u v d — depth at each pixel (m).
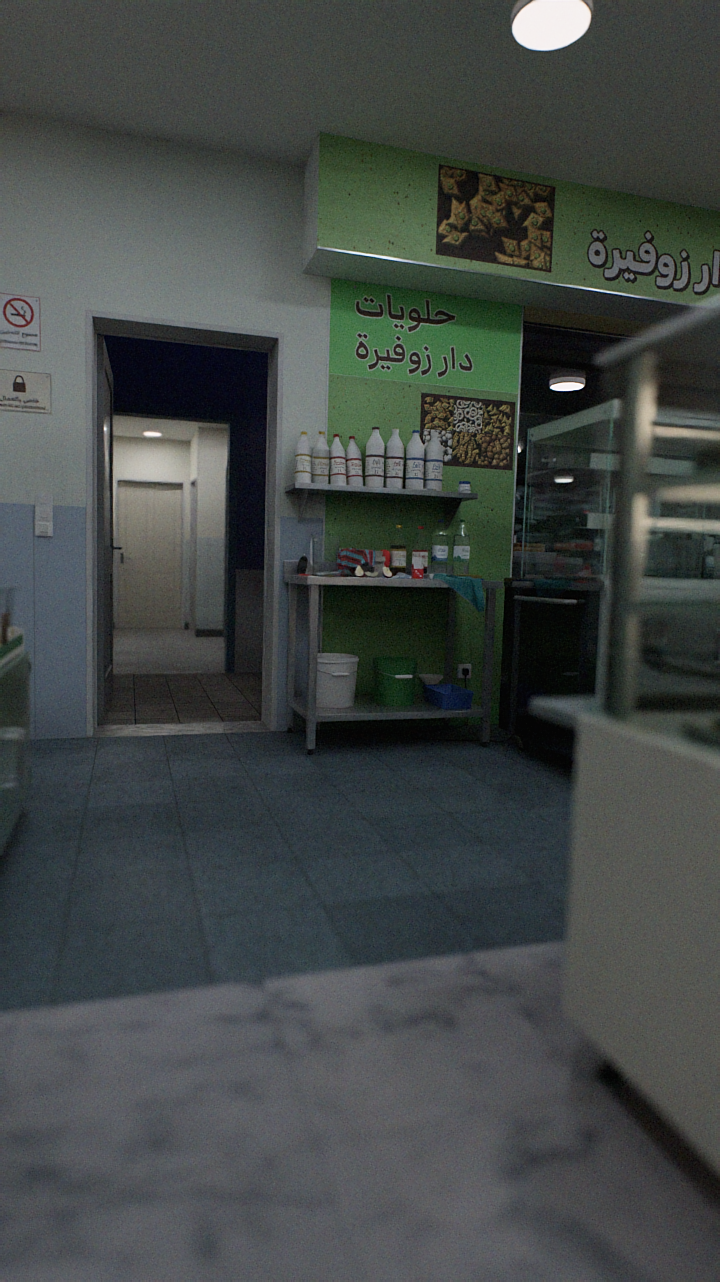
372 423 4.240
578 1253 1.015
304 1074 1.360
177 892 2.105
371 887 2.174
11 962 1.712
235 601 6.509
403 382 4.270
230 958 1.757
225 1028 1.489
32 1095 1.287
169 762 3.498
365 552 3.824
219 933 1.875
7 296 3.662
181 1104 1.275
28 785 2.657
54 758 3.511
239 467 6.423
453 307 4.315
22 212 3.652
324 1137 1.210
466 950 1.825
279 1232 1.034
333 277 4.101
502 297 4.326
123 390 6.106
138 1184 1.108
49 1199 1.078
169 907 2.011
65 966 1.702
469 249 3.956
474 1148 1.196
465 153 3.840
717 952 1.048
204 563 9.796
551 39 2.952
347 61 3.172
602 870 1.303
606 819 1.292
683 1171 1.161
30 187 3.652
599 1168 1.162
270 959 1.757
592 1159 1.180
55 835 2.519
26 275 3.681
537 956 1.806
